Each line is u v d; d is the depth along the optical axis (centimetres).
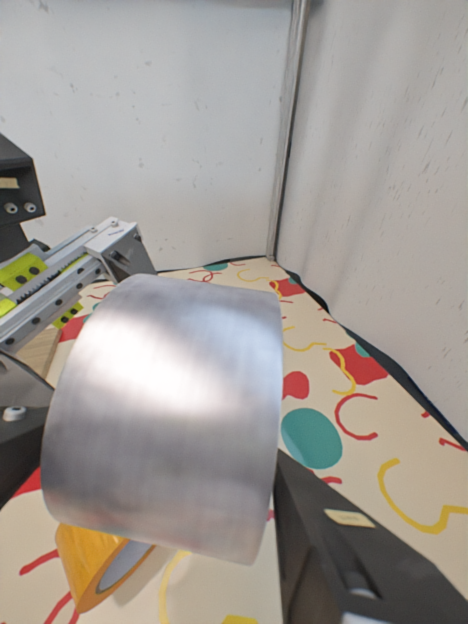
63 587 25.2
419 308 41.0
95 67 47.7
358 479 32.4
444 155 31.9
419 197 35.8
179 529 7.9
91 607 21.4
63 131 51.0
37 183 16.1
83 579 19.1
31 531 28.7
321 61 48.1
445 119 31.0
